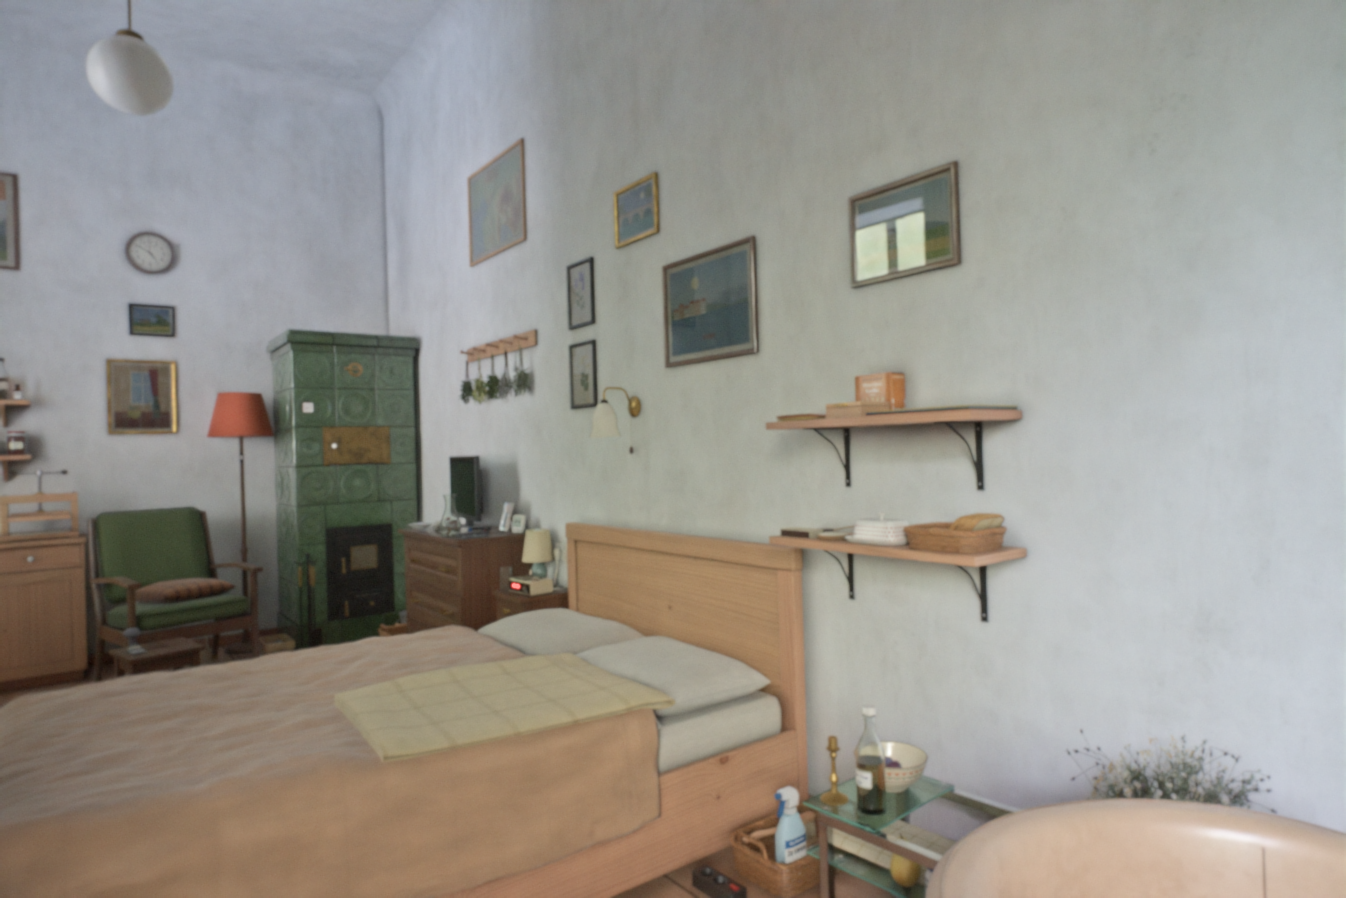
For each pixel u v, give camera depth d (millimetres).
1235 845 1070
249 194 5339
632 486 3352
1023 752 1986
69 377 4740
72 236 4763
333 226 5657
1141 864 1092
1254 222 1576
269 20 4708
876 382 2241
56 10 4540
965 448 2097
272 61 5193
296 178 5517
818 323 2500
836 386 2447
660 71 3135
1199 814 1101
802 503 2571
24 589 4278
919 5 2182
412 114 5379
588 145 3578
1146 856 1093
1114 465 1798
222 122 5252
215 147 5225
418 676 2383
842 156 2409
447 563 3917
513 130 4173
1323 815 1508
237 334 5278
